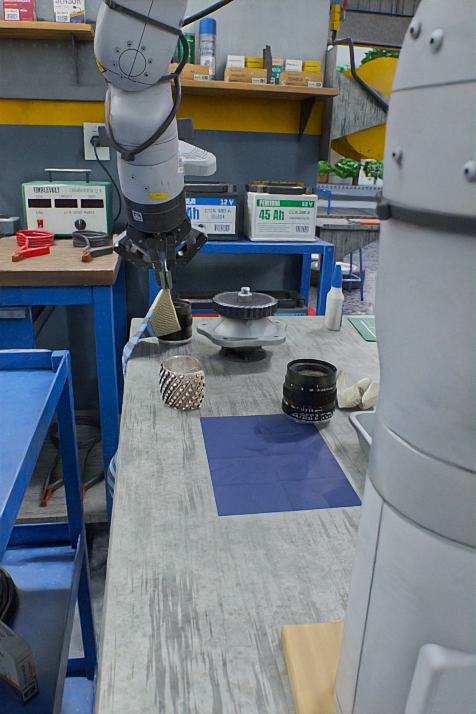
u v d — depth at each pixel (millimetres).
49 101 1723
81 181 1767
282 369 745
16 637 683
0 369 863
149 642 317
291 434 569
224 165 1884
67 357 855
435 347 171
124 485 471
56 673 690
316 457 527
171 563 382
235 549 398
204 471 497
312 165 1932
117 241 685
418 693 202
